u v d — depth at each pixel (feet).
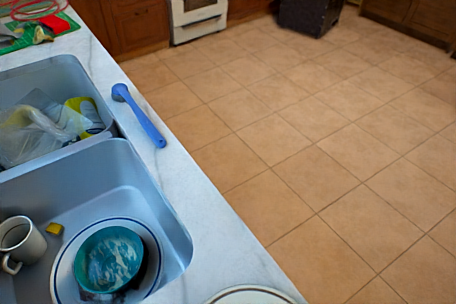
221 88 7.547
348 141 6.152
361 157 5.845
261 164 5.800
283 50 8.744
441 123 6.435
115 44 7.934
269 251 4.602
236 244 1.660
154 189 2.202
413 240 4.654
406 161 5.743
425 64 8.018
